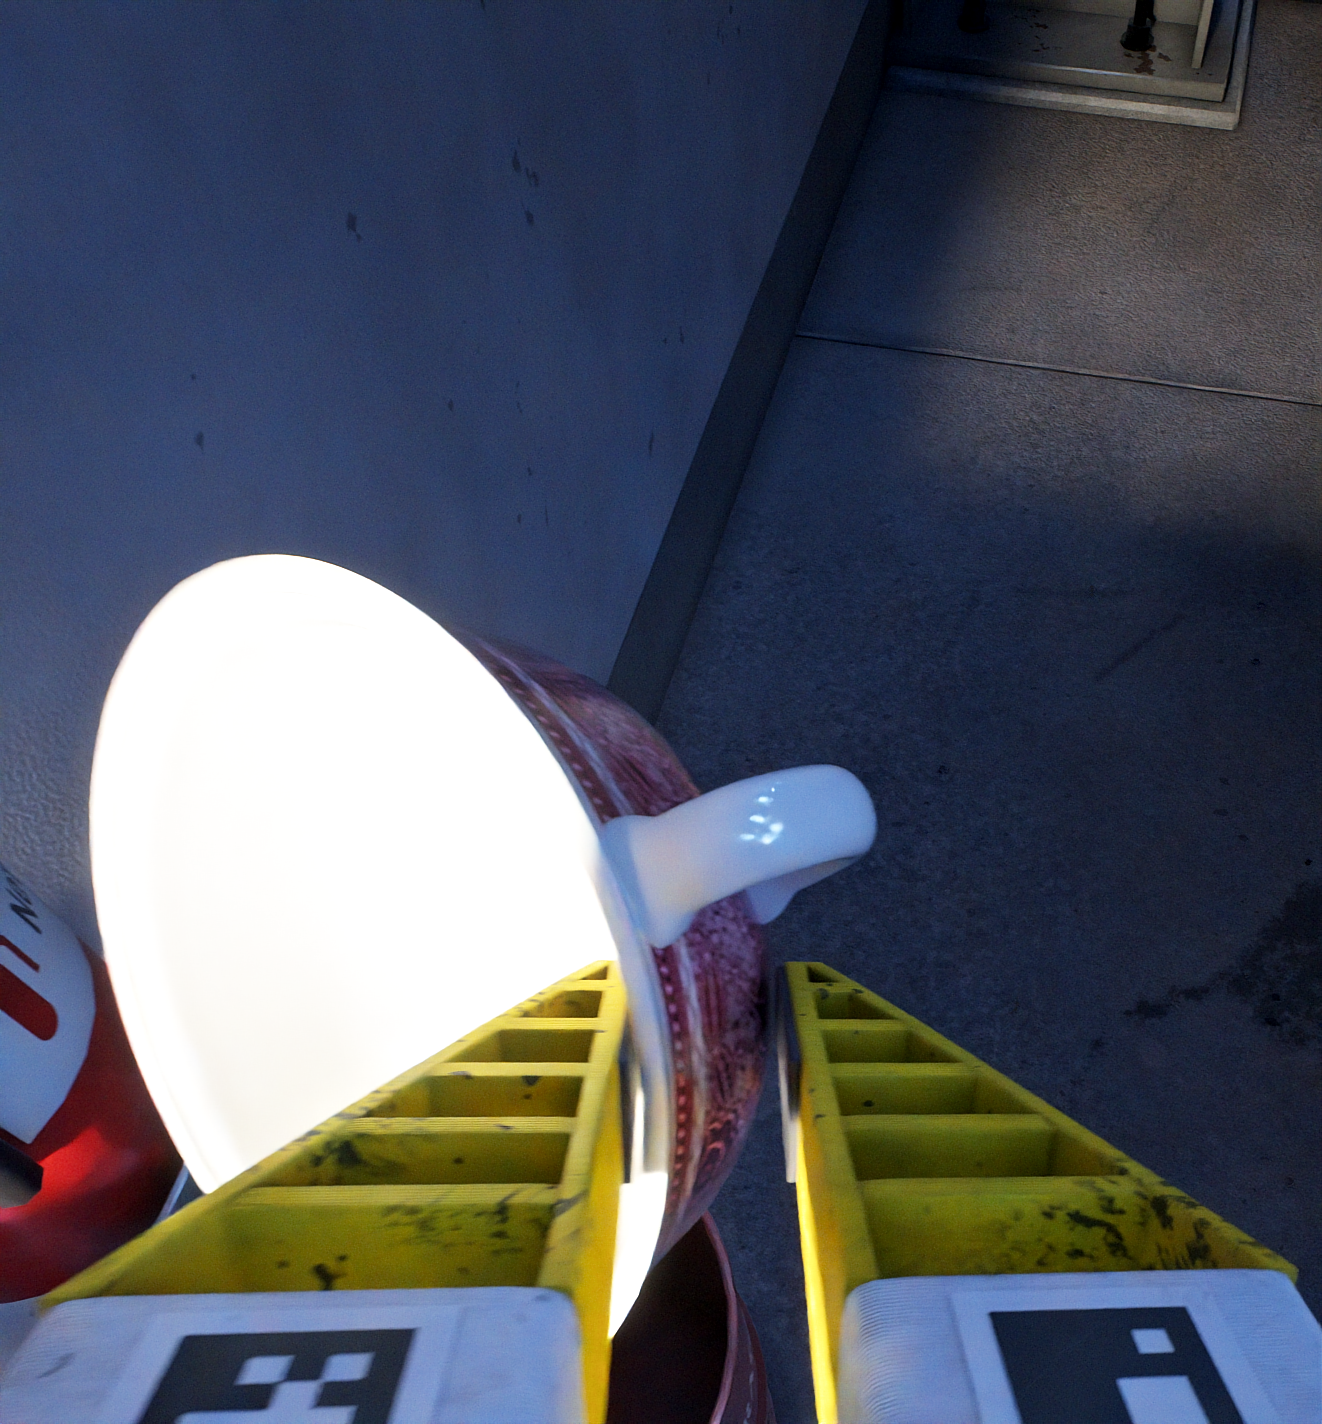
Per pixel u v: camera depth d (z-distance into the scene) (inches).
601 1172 4.05
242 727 6.32
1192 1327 3.24
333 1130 4.01
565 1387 3.06
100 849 6.48
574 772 4.85
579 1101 4.60
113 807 6.36
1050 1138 4.36
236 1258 3.63
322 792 6.94
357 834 7.21
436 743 6.88
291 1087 7.29
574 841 4.70
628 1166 5.00
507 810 7.19
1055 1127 4.35
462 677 4.74
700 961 5.28
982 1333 3.17
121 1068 19.26
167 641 5.67
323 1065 7.43
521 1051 4.99
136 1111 19.67
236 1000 7.12
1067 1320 3.23
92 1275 3.17
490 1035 4.87
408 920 7.58
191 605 5.46
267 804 6.79
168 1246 3.36
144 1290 3.29
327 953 7.43
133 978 6.81
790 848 4.60
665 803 5.38
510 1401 2.88
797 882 5.70
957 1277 3.38
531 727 4.67
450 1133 4.06
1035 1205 3.90
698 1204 5.91
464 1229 3.68
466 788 7.17
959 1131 4.30
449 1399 2.86
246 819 6.78
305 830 7.04
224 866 6.85
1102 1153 4.15
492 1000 7.76
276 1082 7.25
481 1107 4.56
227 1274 3.61
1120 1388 3.03
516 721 4.67
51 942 17.96
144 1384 2.83
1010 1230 3.94
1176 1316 3.28
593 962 5.75
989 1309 3.26
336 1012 7.50
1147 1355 3.14
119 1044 19.26
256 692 6.13
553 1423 2.90
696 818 4.56
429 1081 4.48
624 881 4.76
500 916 7.53
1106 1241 4.01
